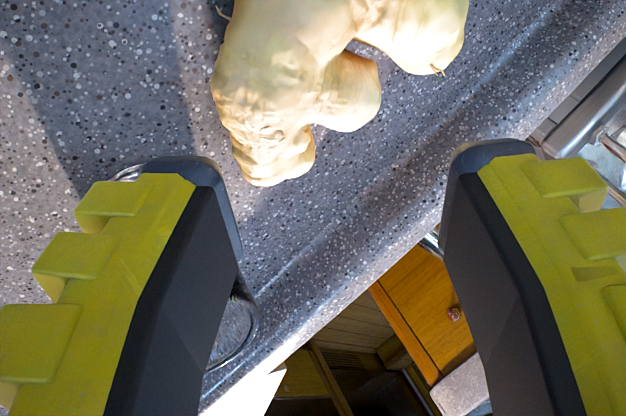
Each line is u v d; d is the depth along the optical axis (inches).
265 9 4.09
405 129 7.96
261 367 9.24
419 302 42.65
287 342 8.96
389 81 6.98
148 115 5.45
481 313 2.06
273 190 7.44
